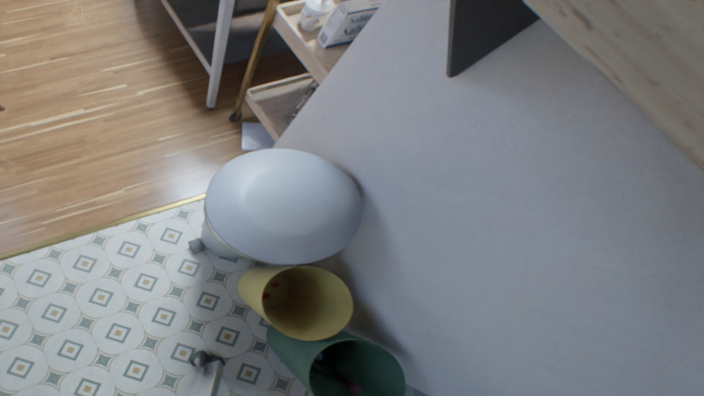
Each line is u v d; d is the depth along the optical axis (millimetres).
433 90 301
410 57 305
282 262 411
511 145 265
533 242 289
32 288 873
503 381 413
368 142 414
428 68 295
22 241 909
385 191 433
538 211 272
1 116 1020
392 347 652
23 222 925
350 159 466
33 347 831
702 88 53
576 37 63
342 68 390
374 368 632
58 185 963
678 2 51
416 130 340
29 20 1136
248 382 834
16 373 811
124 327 857
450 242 376
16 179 962
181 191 978
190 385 825
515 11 187
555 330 313
